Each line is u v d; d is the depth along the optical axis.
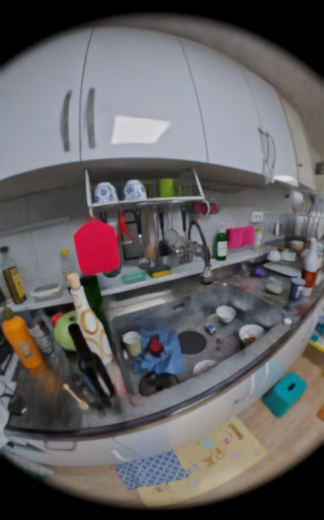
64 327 0.425
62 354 0.431
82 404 0.252
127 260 0.714
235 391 0.371
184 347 0.670
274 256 0.885
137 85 0.330
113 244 0.451
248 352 0.382
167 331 0.773
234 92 0.438
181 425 0.325
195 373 0.504
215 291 0.833
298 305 0.520
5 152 0.261
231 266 0.909
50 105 0.266
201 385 0.315
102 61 0.250
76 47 0.175
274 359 0.433
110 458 0.303
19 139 0.268
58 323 0.443
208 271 0.597
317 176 1.247
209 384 0.313
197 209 0.758
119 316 0.663
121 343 0.677
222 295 0.859
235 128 0.489
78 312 0.356
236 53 0.306
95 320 0.380
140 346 0.637
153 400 0.290
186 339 0.719
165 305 0.736
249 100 0.474
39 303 0.571
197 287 0.836
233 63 0.375
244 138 0.516
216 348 0.623
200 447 0.503
